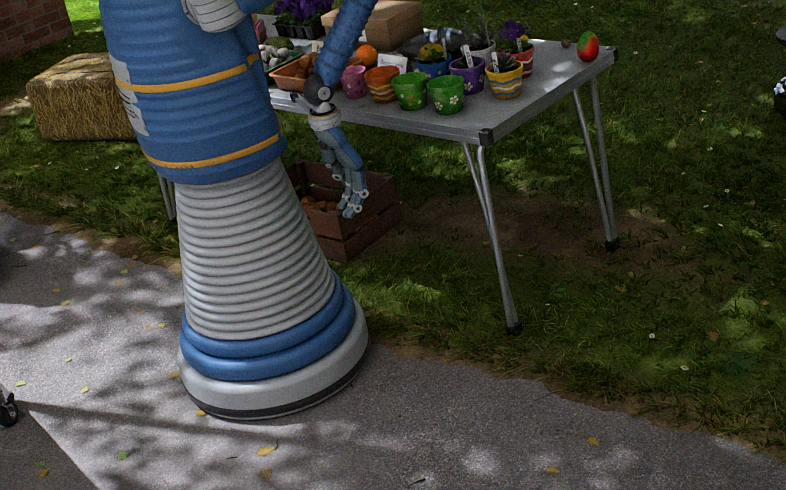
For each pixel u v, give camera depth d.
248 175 2.912
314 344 3.070
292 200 3.045
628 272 3.450
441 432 2.907
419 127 3.049
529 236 3.788
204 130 2.742
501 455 2.778
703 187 3.876
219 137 2.758
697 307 3.209
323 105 2.747
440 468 2.776
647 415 2.810
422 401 3.047
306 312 3.080
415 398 3.065
